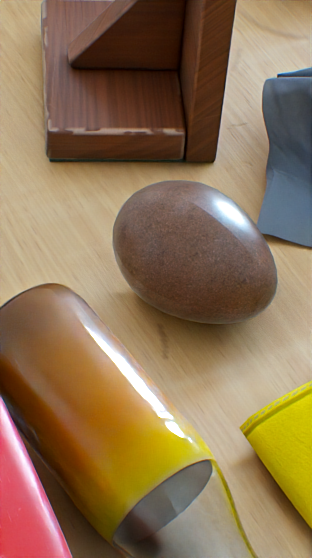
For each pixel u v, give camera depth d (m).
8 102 0.798
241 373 0.679
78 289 0.708
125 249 0.673
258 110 0.808
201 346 0.689
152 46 0.777
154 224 0.663
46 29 0.807
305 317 0.706
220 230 0.662
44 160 0.768
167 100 0.773
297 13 0.871
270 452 0.630
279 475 0.626
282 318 0.704
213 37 0.718
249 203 0.757
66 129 0.752
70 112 0.761
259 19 0.864
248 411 0.664
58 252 0.724
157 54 0.781
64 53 0.794
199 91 0.740
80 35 0.784
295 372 0.682
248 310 0.670
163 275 0.663
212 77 0.734
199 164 0.774
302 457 0.624
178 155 0.768
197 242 0.659
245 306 0.668
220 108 0.749
